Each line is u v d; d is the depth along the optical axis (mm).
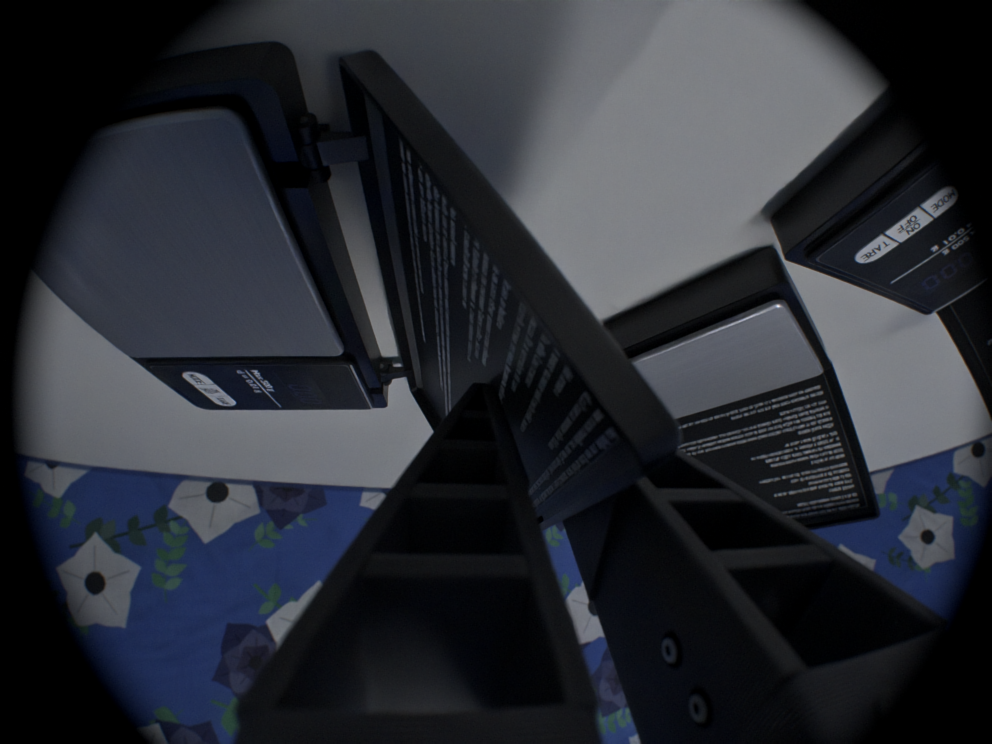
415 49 63
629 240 107
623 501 57
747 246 110
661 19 59
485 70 67
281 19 56
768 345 129
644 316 132
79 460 268
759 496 196
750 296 110
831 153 82
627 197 94
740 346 129
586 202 95
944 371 194
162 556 284
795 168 86
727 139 80
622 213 99
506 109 74
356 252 106
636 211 98
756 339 125
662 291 128
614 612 57
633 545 53
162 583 278
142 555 278
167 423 208
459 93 70
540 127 78
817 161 84
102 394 172
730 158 84
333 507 353
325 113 72
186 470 299
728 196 94
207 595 289
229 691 272
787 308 110
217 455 265
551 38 62
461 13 58
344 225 97
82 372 152
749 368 144
